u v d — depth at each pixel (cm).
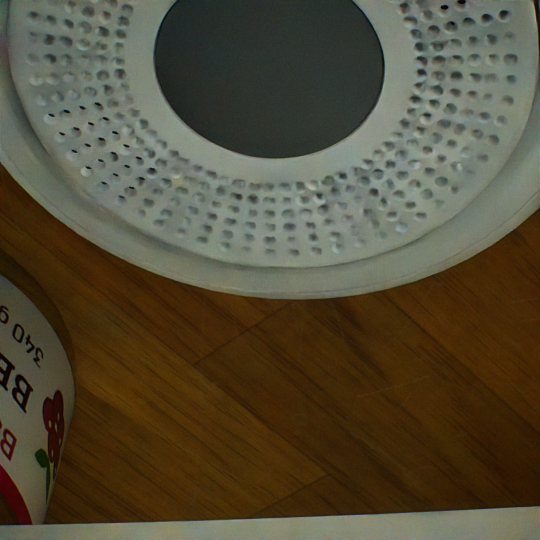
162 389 29.0
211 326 27.8
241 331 27.8
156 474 30.6
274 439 29.6
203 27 20.7
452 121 21.4
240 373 28.5
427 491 30.2
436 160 21.9
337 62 20.8
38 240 26.9
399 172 22.2
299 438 29.5
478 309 26.9
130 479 30.8
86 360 28.7
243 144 22.0
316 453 29.7
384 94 21.2
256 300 27.3
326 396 28.7
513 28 20.3
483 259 26.2
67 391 27.3
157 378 28.8
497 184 22.6
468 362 27.8
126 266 27.1
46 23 21.0
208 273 24.2
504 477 29.7
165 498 31.1
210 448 29.9
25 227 26.7
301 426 29.3
